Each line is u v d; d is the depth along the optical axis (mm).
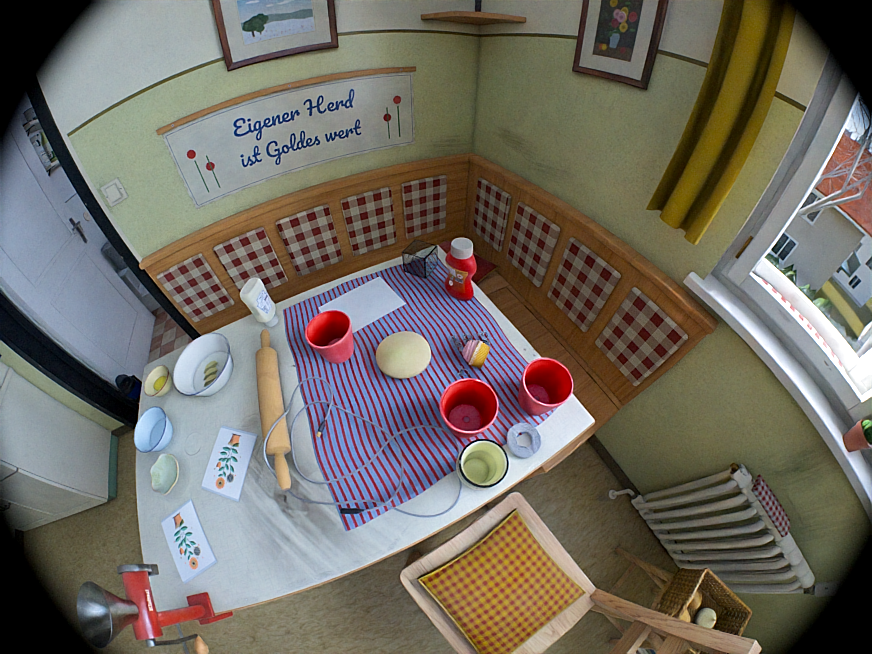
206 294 919
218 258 861
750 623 370
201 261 823
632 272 700
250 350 656
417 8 601
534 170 913
